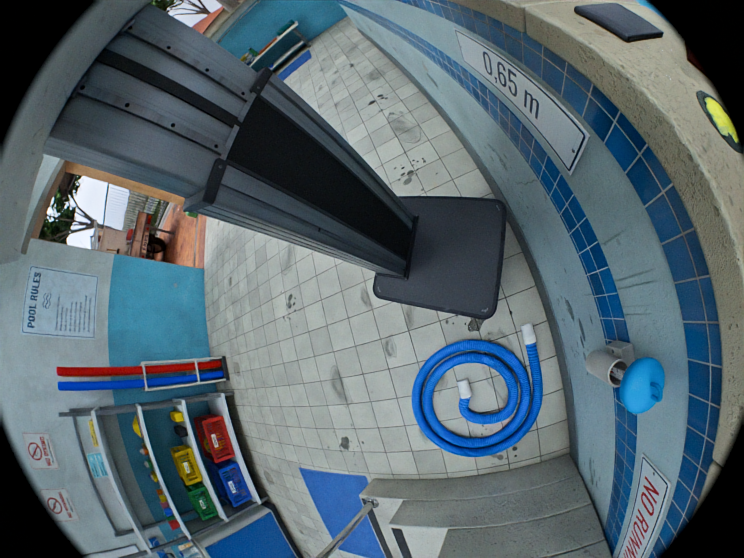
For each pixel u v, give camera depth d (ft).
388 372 3.355
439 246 2.385
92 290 3.244
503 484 1.963
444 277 2.326
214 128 0.607
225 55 0.497
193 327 6.206
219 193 0.700
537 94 0.732
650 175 0.325
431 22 1.109
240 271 5.724
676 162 0.172
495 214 2.113
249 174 0.789
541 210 1.530
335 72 5.113
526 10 0.307
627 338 0.716
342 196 1.358
